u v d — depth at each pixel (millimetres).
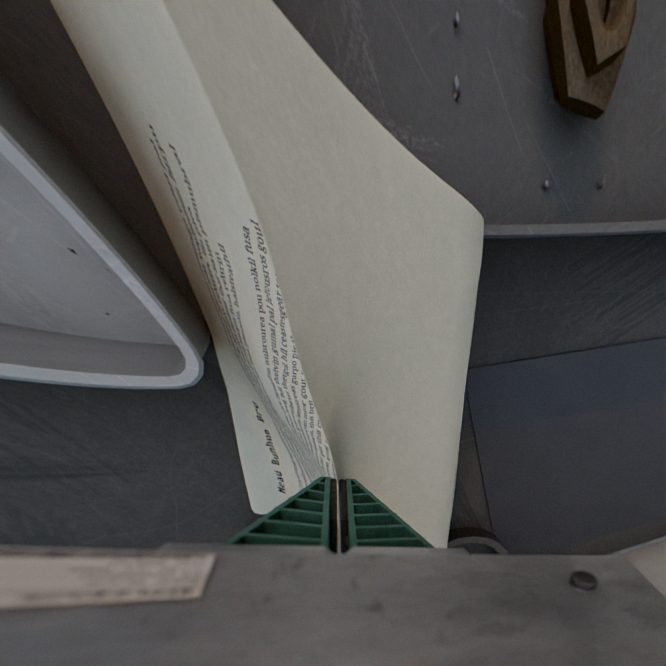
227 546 88
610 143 298
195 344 216
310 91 121
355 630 64
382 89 252
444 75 259
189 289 257
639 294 355
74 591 60
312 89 122
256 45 114
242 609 63
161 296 211
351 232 131
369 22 247
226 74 110
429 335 166
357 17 245
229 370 268
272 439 289
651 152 310
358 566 78
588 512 441
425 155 265
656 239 340
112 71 205
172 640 56
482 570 87
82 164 240
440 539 203
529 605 80
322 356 131
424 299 159
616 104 293
